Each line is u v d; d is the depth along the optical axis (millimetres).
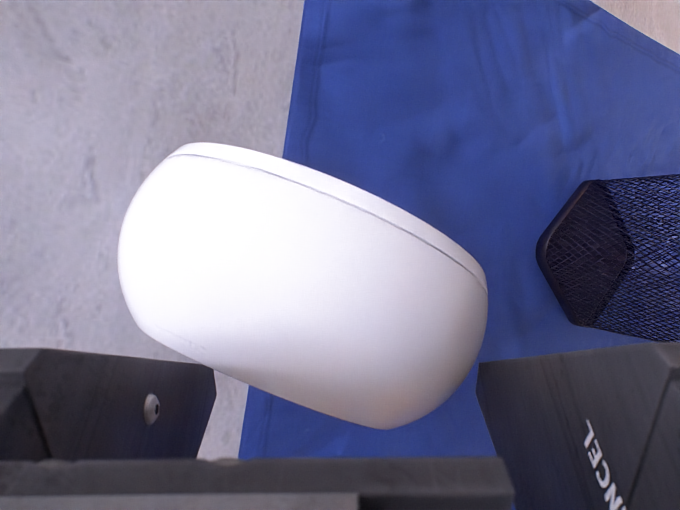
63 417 73
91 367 82
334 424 245
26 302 177
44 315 180
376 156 247
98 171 186
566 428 94
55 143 178
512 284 304
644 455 70
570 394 92
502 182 293
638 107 358
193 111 202
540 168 309
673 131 384
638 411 71
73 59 179
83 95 182
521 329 311
